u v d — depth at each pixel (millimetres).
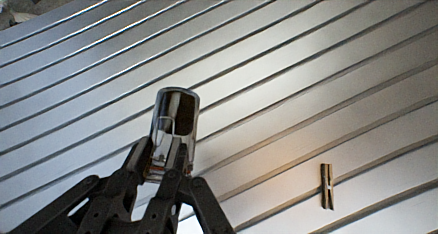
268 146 327
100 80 405
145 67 399
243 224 311
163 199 103
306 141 321
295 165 317
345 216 286
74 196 111
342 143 313
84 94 401
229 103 355
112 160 355
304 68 354
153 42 413
